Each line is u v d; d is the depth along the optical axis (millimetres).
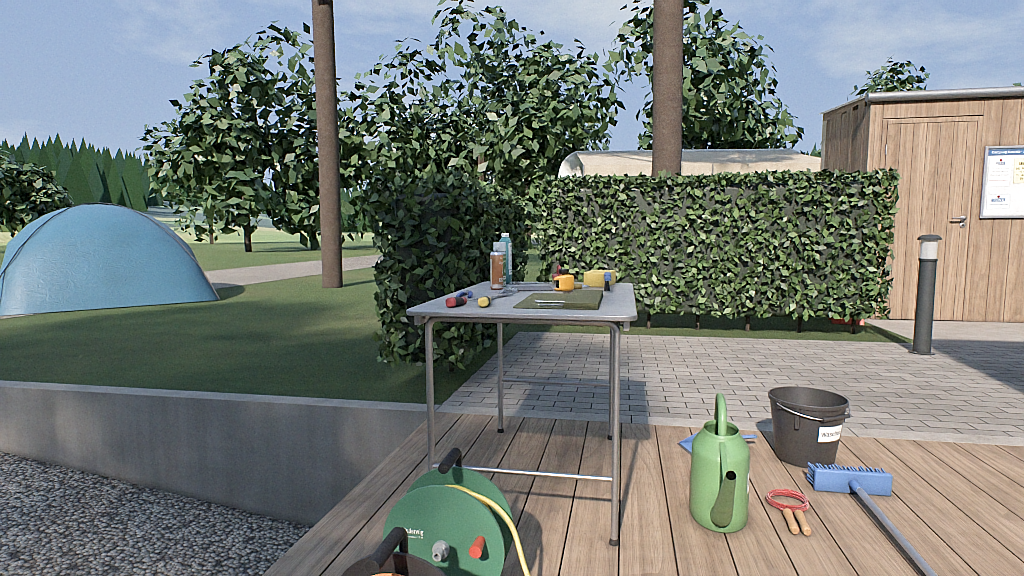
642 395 3188
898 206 5735
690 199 4962
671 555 1613
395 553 1051
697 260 5080
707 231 5039
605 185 5330
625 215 5126
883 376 3582
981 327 5373
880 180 4679
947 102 5561
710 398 3126
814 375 3614
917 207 5704
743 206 4961
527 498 1985
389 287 3217
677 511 1866
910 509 1884
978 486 2040
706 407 2966
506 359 4101
